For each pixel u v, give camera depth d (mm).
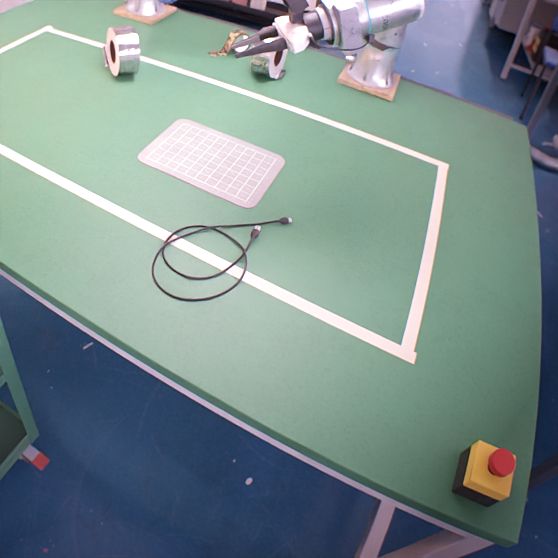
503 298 778
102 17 1810
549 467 935
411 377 670
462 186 1047
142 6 1775
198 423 1344
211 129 1213
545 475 947
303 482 1181
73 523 1104
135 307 794
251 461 1243
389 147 1171
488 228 931
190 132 1201
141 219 961
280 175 1076
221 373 695
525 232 916
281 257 882
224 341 741
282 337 744
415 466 554
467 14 4486
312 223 954
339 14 782
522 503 476
